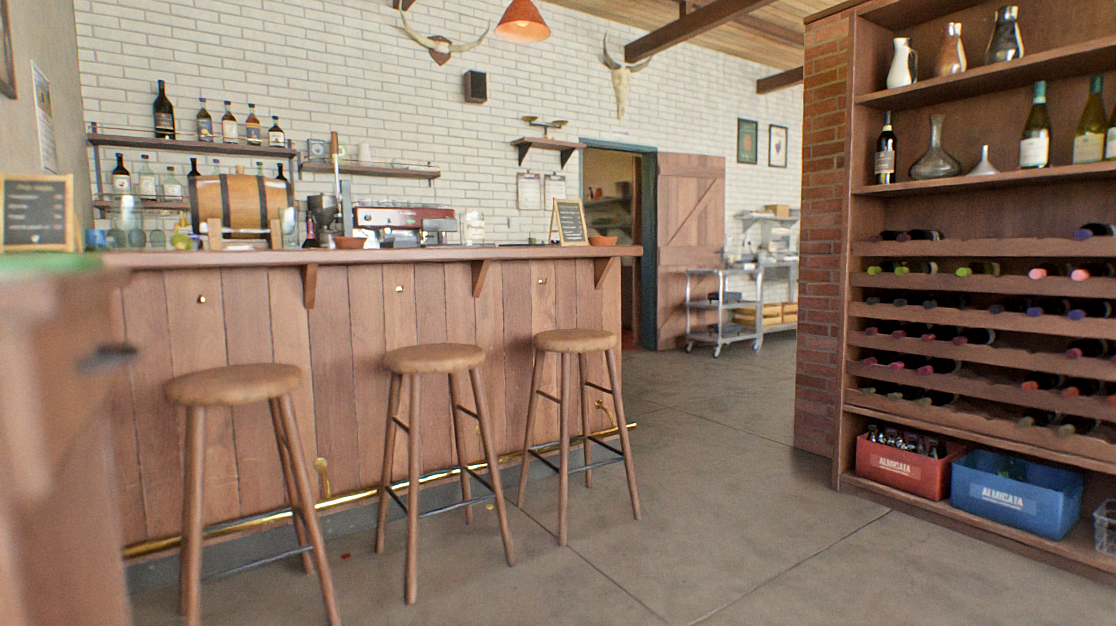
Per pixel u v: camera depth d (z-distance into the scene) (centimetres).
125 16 311.4
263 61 352.0
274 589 172.1
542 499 232.8
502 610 160.7
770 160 649.9
